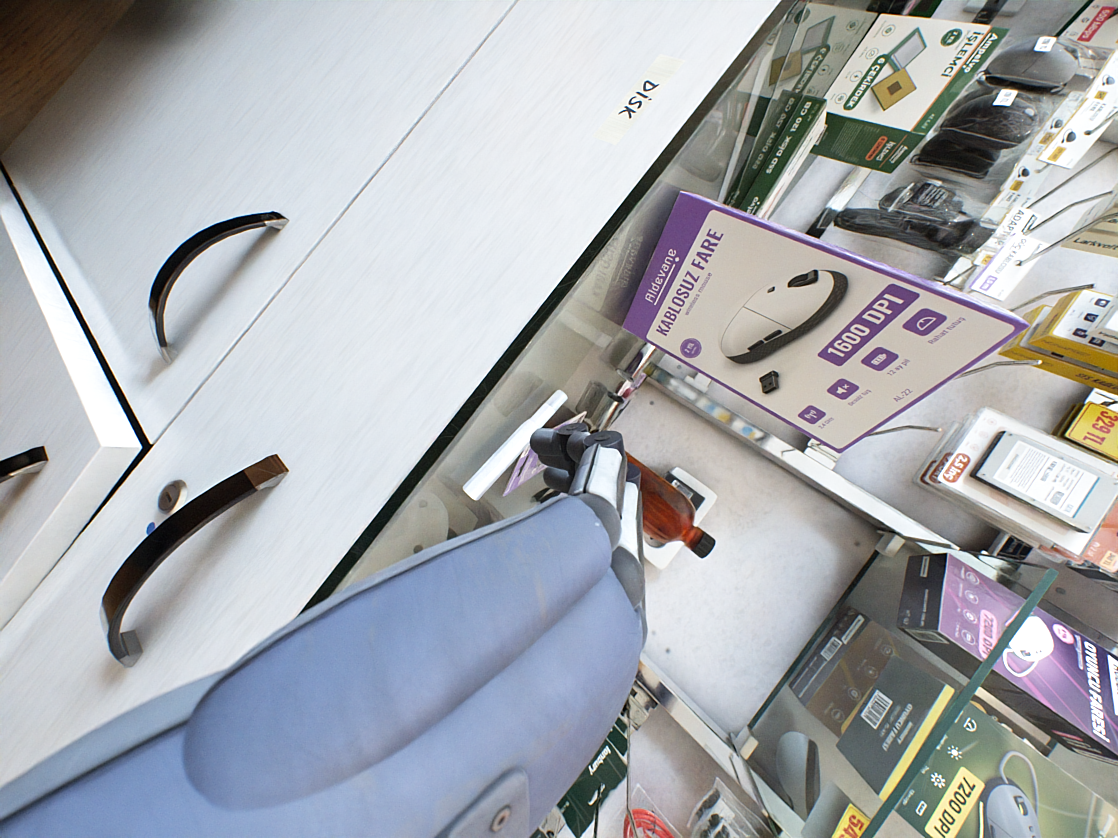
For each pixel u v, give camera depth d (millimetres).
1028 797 256
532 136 198
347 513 168
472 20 242
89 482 209
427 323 184
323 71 280
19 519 213
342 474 175
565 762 54
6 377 261
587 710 55
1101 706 289
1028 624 323
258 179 266
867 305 162
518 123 203
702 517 469
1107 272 449
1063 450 340
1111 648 350
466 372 170
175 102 344
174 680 171
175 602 184
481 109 215
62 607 206
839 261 161
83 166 367
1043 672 301
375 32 273
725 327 209
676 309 224
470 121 215
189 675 170
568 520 58
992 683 313
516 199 189
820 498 473
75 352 252
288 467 186
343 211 230
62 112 429
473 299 180
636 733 463
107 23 472
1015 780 260
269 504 183
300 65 293
